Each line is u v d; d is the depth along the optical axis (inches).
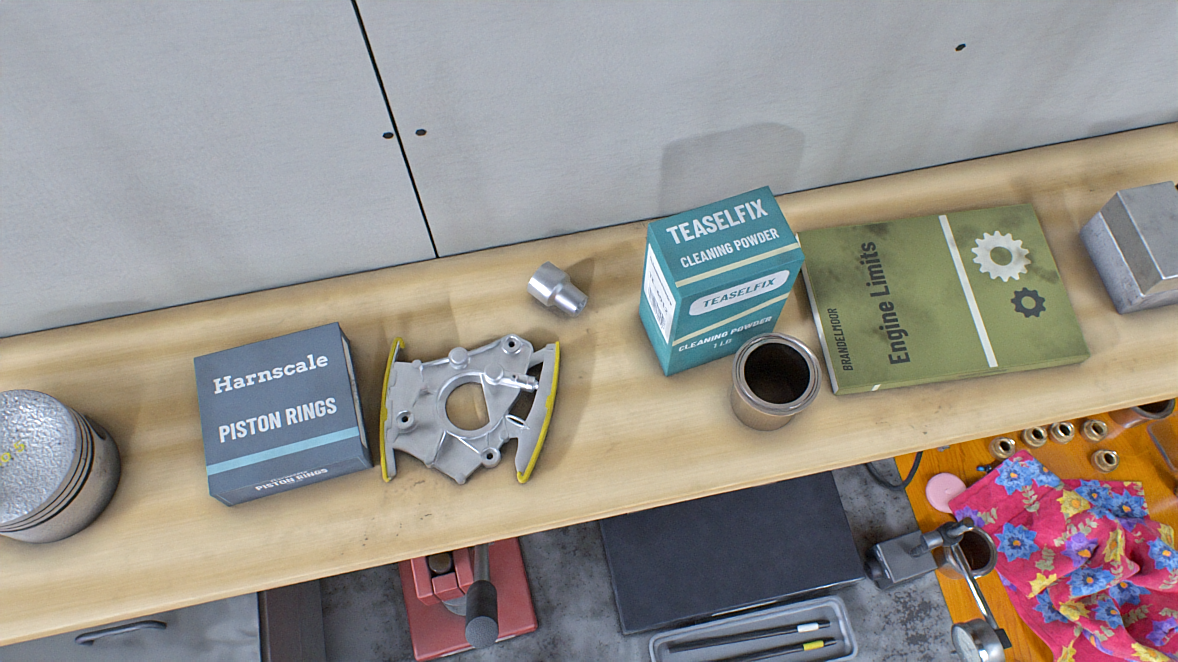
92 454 25.25
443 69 21.80
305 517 26.12
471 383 27.78
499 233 29.17
